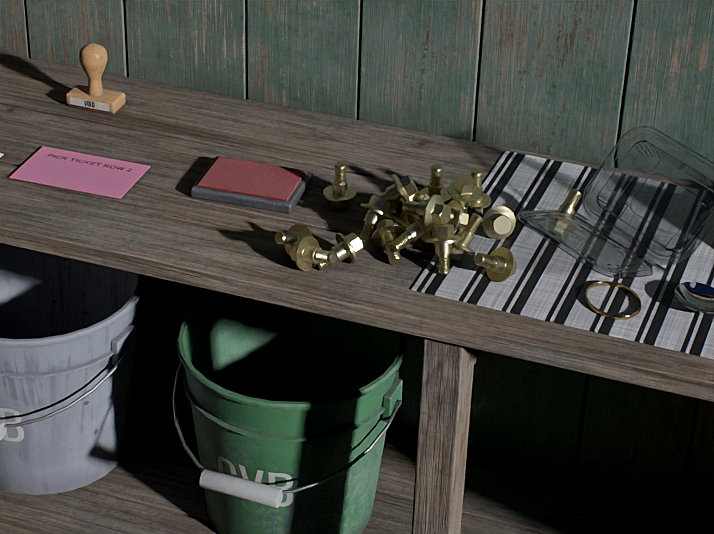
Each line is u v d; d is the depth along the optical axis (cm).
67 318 203.0
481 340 148.1
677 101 170.4
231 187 167.0
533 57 173.7
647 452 193.2
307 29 181.4
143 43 189.8
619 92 172.2
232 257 157.7
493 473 197.6
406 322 150.0
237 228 162.5
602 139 175.5
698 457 191.2
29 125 180.6
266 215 165.1
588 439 195.3
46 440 186.6
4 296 200.0
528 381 194.2
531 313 150.4
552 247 160.9
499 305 151.5
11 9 193.9
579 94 173.9
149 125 181.5
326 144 178.9
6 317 201.2
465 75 177.4
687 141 172.2
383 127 182.9
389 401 176.2
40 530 186.2
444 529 162.0
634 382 144.7
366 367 189.9
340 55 181.6
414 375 199.6
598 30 169.7
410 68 179.3
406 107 181.8
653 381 143.9
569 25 170.5
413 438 203.0
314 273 155.6
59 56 194.7
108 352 184.3
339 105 184.8
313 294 152.4
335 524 182.0
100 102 182.8
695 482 193.0
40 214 163.7
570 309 151.2
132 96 187.8
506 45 174.1
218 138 179.3
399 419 203.7
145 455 198.5
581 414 194.0
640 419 191.3
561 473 198.0
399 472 197.2
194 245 159.4
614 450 194.7
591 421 193.8
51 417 184.8
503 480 196.5
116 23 189.6
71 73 192.6
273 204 165.1
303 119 184.0
